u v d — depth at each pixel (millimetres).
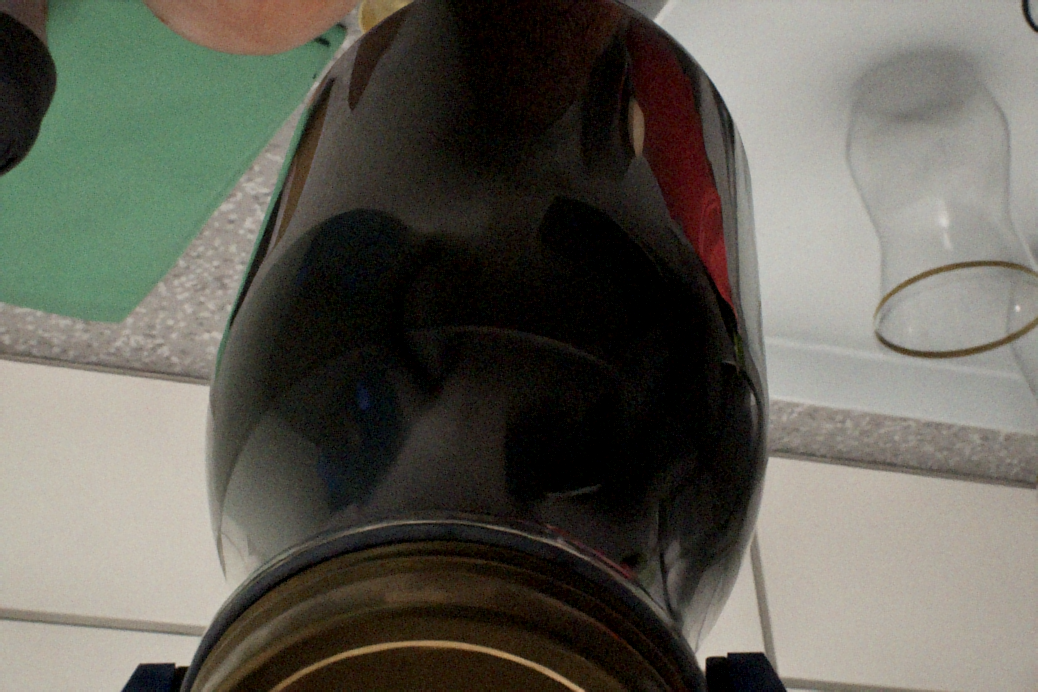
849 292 935
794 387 955
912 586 1033
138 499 914
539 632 203
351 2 664
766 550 1013
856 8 790
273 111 795
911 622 1024
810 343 963
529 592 207
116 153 805
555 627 204
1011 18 802
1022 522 1074
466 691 206
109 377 935
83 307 881
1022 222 904
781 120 838
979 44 812
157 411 935
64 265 857
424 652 205
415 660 205
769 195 875
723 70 811
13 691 859
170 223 843
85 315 886
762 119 836
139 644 886
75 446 915
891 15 795
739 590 998
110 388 932
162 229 845
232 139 806
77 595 886
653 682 208
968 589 1044
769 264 913
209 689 209
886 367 976
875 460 1057
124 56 762
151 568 902
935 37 807
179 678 239
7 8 615
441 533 212
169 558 907
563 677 205
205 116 793
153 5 663
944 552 1049
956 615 1035
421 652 205
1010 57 819
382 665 205
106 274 865
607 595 213
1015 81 831
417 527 212
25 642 870
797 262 914
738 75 814
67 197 823
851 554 1029
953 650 1025
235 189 849
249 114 795
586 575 213
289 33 660
